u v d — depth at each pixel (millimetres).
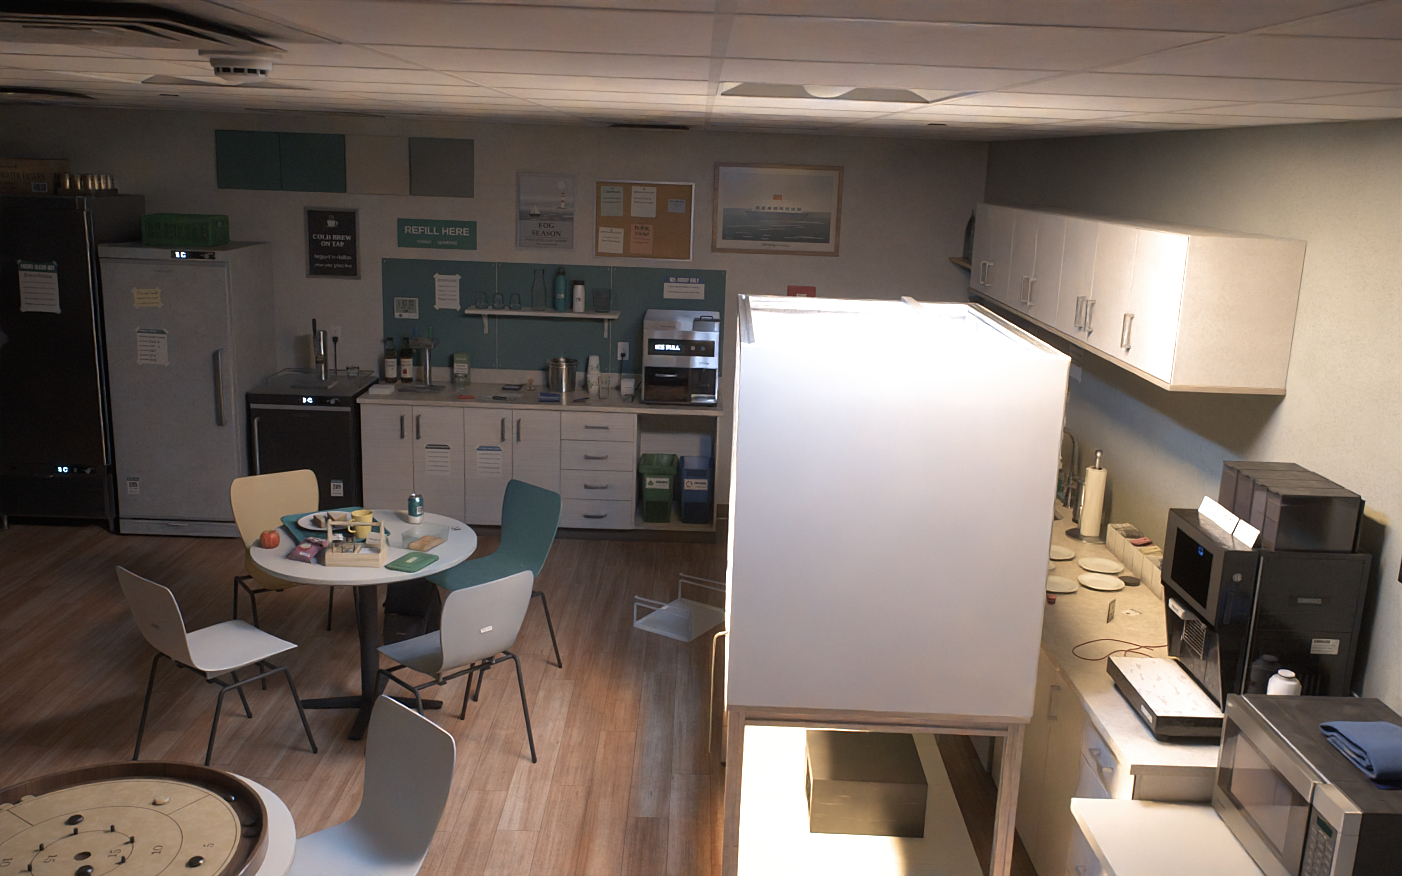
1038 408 3110
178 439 6813
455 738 4740
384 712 3291
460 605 4142
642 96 3337
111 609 5900
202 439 6814
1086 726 3381
